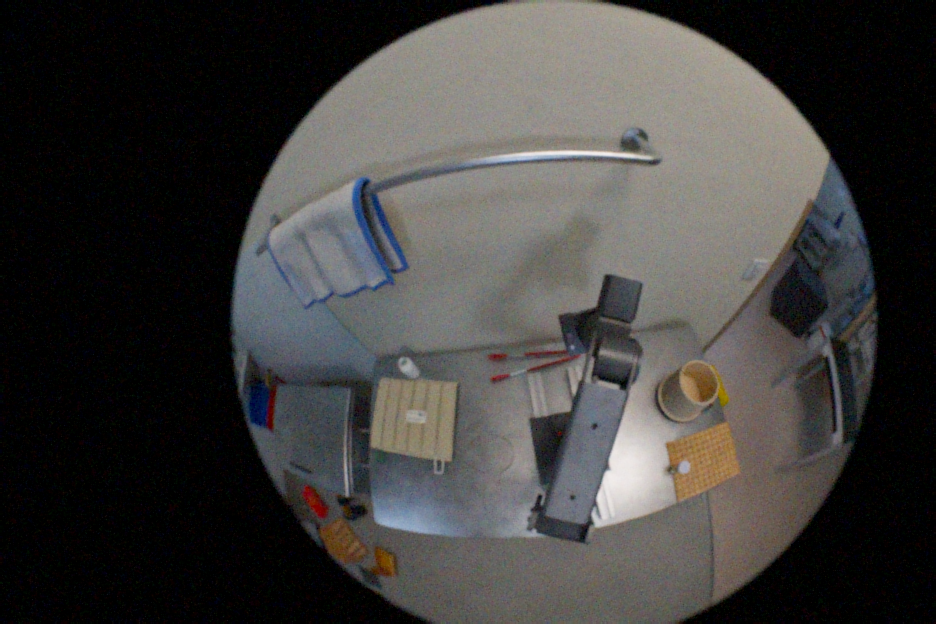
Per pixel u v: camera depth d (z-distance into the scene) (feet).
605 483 2.000
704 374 2.356
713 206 1.652
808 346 5.983
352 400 2.414
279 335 1.971
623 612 2.539
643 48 0.682
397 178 0.864
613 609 2.635
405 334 2.489
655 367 2.769
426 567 3.052
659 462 2.202
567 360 2.757
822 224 6.717
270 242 0.734
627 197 1.573
